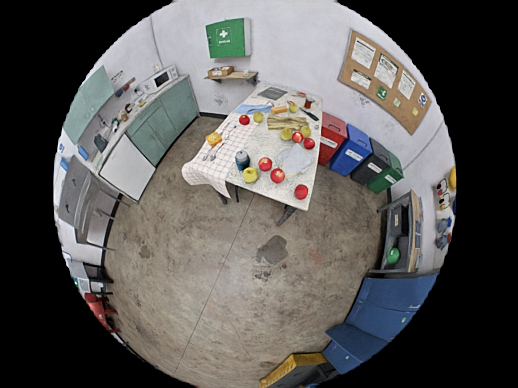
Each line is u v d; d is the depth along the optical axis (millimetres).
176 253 1188
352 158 1234
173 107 1423
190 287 1039
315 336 717
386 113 737
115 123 838
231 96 1557
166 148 1663
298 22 388
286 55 816
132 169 1170
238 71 1143
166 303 902
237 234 1293
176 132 1721
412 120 473
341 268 1089
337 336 497
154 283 997
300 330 798
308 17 284
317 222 1324
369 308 533
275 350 665
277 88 1150
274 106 984
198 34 641
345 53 491
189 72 1251
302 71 926
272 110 909
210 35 604
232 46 744
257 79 1210
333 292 977
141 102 1034
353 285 970
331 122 1133
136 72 736
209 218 1359
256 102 1011
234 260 1186
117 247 1108
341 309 851
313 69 850
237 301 1002
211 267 1150
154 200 1440
